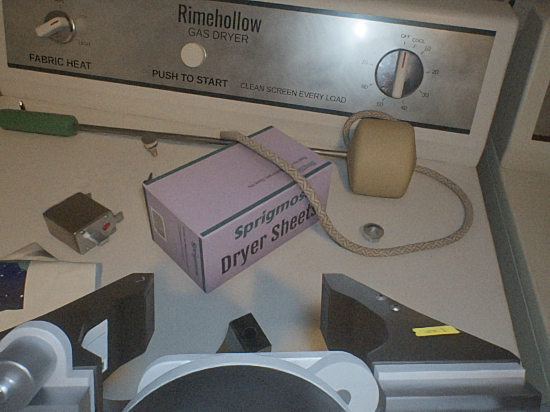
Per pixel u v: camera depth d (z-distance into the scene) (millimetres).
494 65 560
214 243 396
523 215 547
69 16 609
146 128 634
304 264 467
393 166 498
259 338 337
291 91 604
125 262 455
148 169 567
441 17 551
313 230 505
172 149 601
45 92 658
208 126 647
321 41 578
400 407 112
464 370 121
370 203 545
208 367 89
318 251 482
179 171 446
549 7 583
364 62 580
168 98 631
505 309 441
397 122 520
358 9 561
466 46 557
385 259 480
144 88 631
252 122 630
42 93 660
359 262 474
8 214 494
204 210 407
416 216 533
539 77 566
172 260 460
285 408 77
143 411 82
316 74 593
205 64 608
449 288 456
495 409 115
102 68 629
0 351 109
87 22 611
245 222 413
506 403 115
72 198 475
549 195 579
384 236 505
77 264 395
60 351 110
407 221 526
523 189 585
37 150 581
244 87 611
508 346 410
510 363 126
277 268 461
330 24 570
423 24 556
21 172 547
